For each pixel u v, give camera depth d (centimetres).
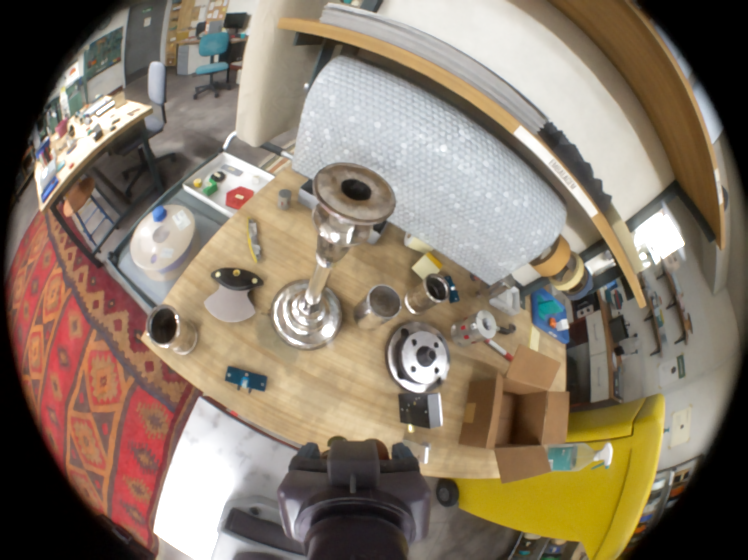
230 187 59.8
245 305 35.8
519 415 46.0
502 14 17.0
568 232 47.0
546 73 23.0
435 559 68.1
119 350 67.0
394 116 26.4
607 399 92.3
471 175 29.0
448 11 20.3
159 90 66.9
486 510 66.4
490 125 36.9
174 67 195.2
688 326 53.2
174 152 125.6
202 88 189.1
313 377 36.2
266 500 29.8
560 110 27.3
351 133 29.1
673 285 77.5
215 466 30.3
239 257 40.1
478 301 60.1
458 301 57.0
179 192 51.6
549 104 27.6
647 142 18.4
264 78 26.1
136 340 76.0
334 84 24.5
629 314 134.3
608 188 32.8
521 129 19.1
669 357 69.5
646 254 223.0
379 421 36.6
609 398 89.9
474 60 15.9
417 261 55.2
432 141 27.4
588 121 25.4
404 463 13.1
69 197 38.6
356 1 129.1
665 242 178.9
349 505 7.6
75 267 58.9
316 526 6.1
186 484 23.6
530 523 41.7
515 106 18.6
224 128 169.2
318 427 32.3
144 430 56.1
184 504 19.6
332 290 45.1
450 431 40.1
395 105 25.6
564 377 63.1
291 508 7.9
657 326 86.0
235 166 63.9
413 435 37.3
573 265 39.8
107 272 76.8
